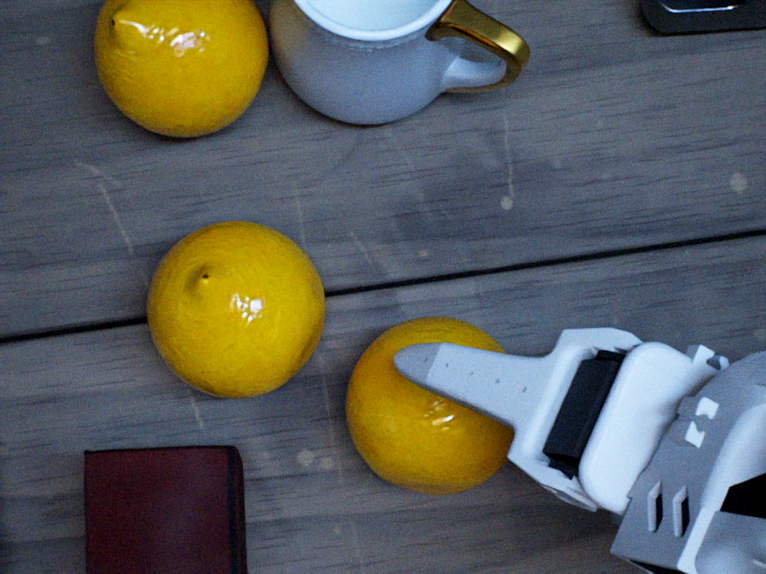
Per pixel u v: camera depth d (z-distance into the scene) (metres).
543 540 0.676
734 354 0.691
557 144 0.703
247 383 0.631
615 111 0.707
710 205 0.701
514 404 0.535
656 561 0.477
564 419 0.527
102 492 0.623
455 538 0.675
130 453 0.626
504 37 0.607
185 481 0.625
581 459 0.507
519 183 0.700
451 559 0.674
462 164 0.701
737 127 0.707
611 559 0.676
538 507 0.678
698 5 0.687
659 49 0.712
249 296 0.618
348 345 0.687
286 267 0.628
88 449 0.676
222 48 0.642
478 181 0.700
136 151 0.697
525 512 0.678
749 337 0.692
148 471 0.625
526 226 0.697
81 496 0.673
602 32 0.712
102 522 0.621
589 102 0.707
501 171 0.701
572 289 0.693
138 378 0.682
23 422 0.677
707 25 0.697
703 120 0.707
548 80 0.708
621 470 0.508
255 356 0.623
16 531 0.670
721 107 0.708
